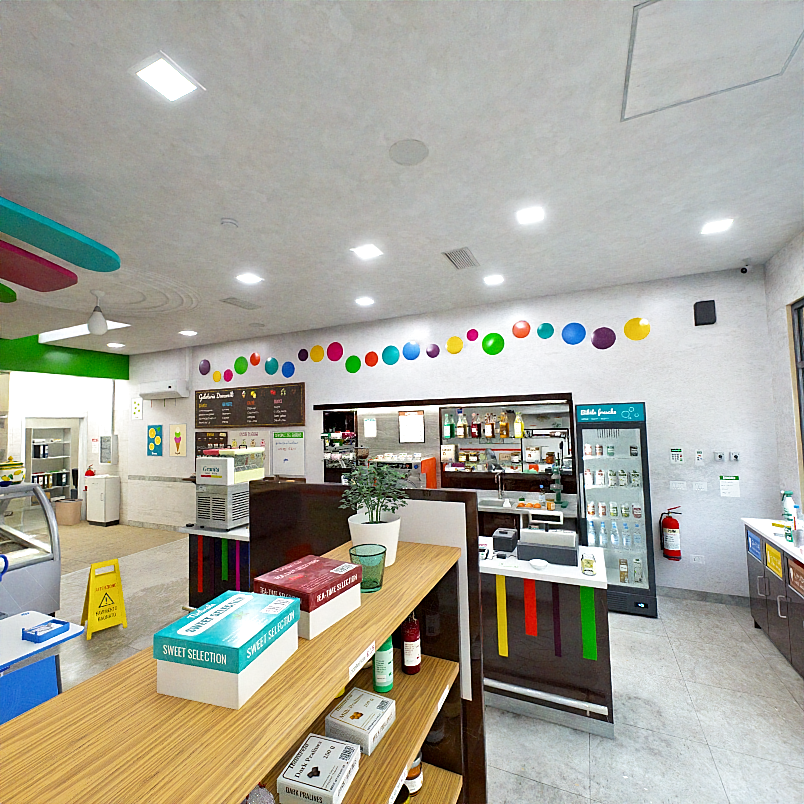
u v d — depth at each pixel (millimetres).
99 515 7571
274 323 5636
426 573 1031
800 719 2403
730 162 2270
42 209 2572
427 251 3363
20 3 1328
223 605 687
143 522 7446
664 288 4177
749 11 1414
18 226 2198
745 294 3897
